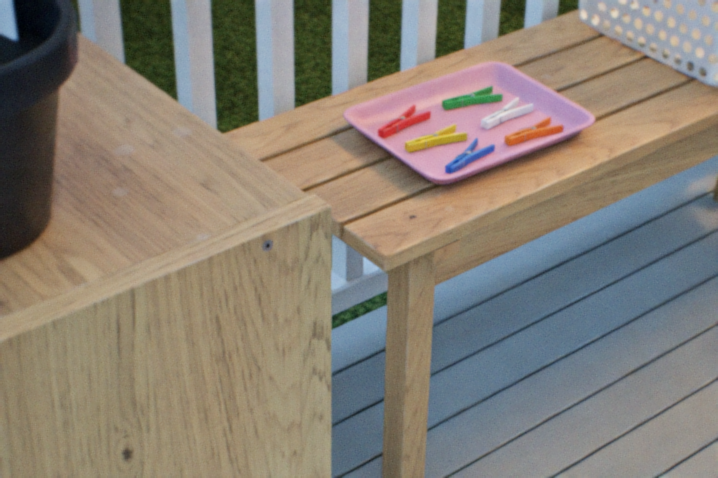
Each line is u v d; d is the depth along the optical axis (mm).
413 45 1910
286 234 877
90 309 802
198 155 933
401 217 1585
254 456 962
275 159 1673
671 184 2560
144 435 881
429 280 1621
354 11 1799
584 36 1973
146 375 857
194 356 876
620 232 2427
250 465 964
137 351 842
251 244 861
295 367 944
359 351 2136
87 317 803
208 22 1656
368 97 1804
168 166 921
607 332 2203
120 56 1598
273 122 1743
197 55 1669
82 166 916
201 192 897
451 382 2087
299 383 955
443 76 1807
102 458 866
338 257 2035
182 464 917
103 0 1547
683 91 1856
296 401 963
